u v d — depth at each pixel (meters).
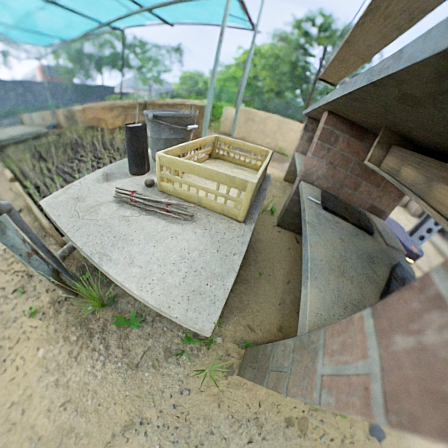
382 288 0.309
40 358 0.211
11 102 3.025
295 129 2.395
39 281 0.373
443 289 0.052
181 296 0.245
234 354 0.422
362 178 0.637
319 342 0.161
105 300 0.447
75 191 0.380
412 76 0.080
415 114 0.143
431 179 0.183
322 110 0.606
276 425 0.240
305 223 0.487
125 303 0.467
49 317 0.309
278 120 2.405
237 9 1.195
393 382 0.051
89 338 0.327
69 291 0.373
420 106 0.115
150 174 0.541
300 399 0.117
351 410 0.062
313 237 0.426
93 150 1.634
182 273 0.281
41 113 2.478
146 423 0.201
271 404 0.293
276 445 0.194
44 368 0.199
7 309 0.245
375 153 0.370
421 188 0.208
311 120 1.194
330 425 0.227
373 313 0.107
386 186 0.595
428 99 0.092
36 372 0.181
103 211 0.349
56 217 0.286
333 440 0.189
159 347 0.390
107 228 0.313
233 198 0.389
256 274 0.708
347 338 0.121
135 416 0.207
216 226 0.398
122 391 0.247
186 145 0.499
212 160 0.735
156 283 0.252
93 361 0.279
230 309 0.557
